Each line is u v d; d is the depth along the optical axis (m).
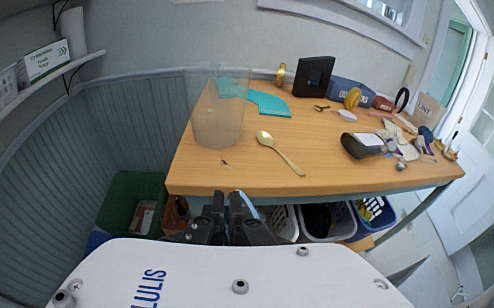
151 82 0.652
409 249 0.992
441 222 1.050
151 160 0.969
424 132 0.492
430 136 0.465
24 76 0.157
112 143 0.850
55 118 0.423
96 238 0.626
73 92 0.507
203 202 0.330
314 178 0.299
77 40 0.335
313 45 0.608
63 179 0.492
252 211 0.166
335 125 0.461
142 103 0.713
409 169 0.355
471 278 0.455
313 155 0.347
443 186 0.503
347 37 0.573
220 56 0.625
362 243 0.947
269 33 0.572
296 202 0.370
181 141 0.336
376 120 0.554
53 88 0.374
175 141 0.889
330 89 0.584
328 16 0.503
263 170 0.301
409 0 0.378
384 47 0.583
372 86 0.735
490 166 0.532
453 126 0.991
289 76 0.686
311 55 0.639
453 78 0.862
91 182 0.713
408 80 0.668
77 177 0.597
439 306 0.166
